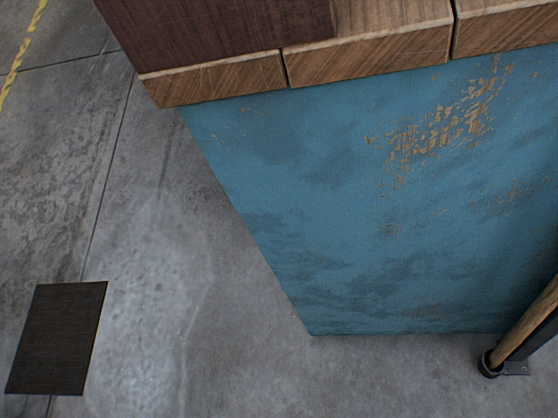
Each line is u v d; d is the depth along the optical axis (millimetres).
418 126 393
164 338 1171
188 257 1266
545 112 370
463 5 287
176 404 1081
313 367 1032
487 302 789
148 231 1349
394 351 999
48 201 1528
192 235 1297
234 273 1202
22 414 1184
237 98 375
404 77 345
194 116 398
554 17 281
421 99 364
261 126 405
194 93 358
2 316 1355
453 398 925
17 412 1191
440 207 512
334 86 357
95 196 1477
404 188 482
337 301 830
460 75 340
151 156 1490
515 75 337
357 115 385
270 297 1141
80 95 1752
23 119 1783
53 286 1349
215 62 330
